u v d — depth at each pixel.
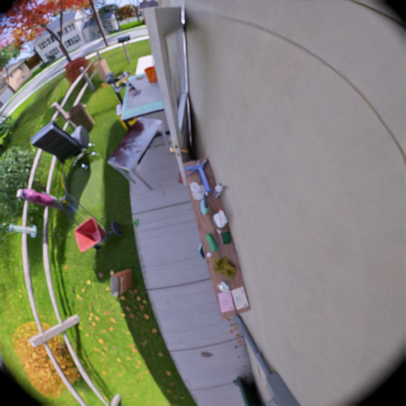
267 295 0.527
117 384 0.778
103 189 2.109
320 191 0.217
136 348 1.202
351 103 0.105
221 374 1.070
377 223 0.100
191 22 0.514
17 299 1.059
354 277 0.131
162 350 1.258
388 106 0.053
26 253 0.926
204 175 1.142
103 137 2.522
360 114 0.098
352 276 0.136
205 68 0.626
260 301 0.622
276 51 0.186
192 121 1.639
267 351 0.522
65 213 1.927
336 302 0.158
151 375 0.999
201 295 1.628
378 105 0.066
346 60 0.075
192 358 1.220
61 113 1.958
